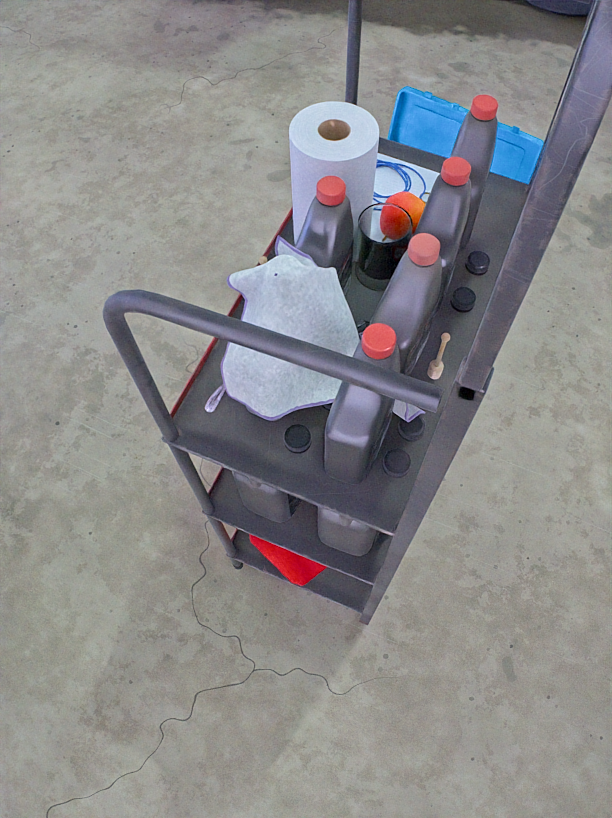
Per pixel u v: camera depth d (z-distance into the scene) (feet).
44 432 6.200
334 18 8.862
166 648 5.398
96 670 5.314
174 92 8.181
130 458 6.094
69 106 8.108
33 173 7.608
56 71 8.429
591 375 6.467
